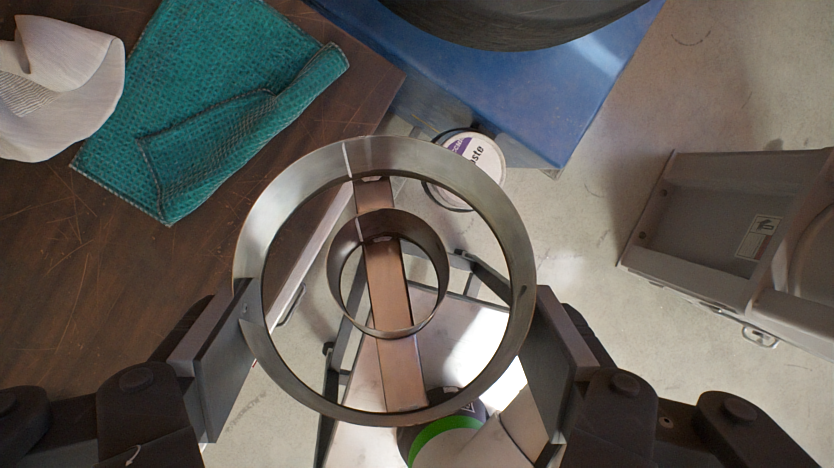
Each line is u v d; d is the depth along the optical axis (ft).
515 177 4.430
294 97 1.204
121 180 1.236
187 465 0.183
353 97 1.304
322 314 4.352
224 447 4.424
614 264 4.781
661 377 5.139
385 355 0.418
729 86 4.640
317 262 4.257
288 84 1.266
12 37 1.143
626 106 4.492
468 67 2.242
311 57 1.258
